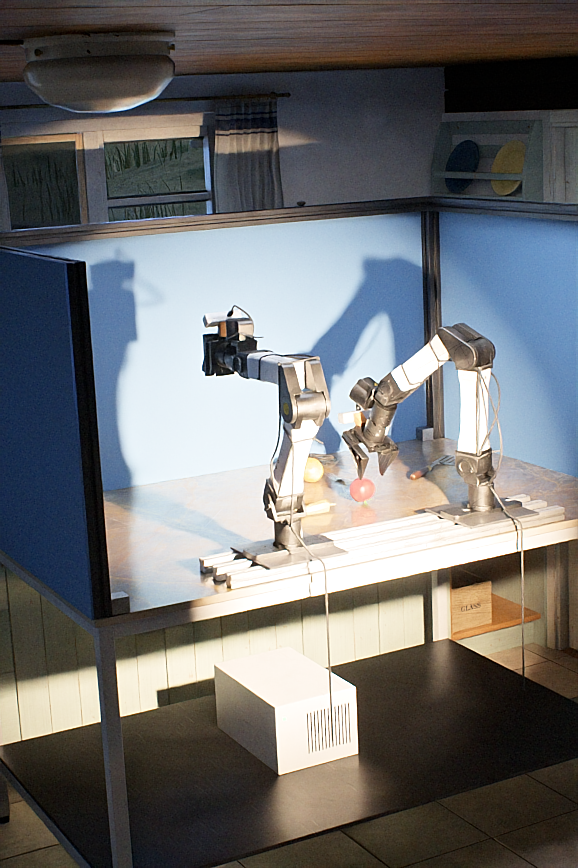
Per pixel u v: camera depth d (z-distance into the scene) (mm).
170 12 1784
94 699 4350
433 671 4381
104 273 3963
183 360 4115
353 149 5133
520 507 3582
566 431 3994
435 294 4434
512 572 5265
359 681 4332
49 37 2146
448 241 4361
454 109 5232
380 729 3991
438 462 4152
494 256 4171
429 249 4387
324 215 4202
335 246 4282
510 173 4850
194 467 4186
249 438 4253
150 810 3583
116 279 3982
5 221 4512
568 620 5121
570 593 5085
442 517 3545
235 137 4838
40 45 2170
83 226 3871
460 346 3464
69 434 2986
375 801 3577
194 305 4103
